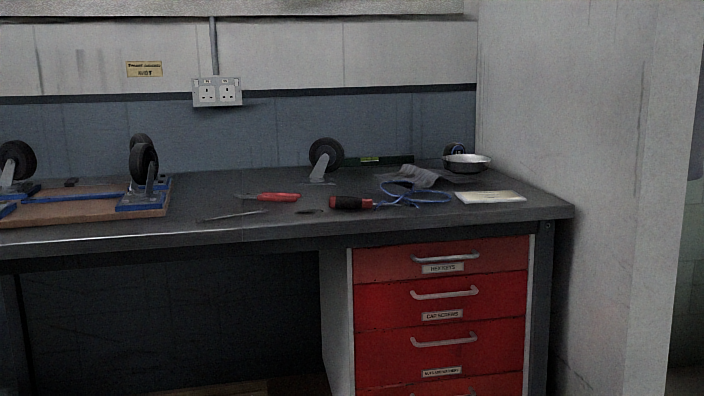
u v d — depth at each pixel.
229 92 1.817
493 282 1.437
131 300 1.953
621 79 1.233
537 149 1.605
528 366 1.508
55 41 1.742
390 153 1.997
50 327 1.927
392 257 1.375
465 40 1.956
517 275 1.444
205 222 1.297
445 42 1.946
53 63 1.754
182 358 2.030
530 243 1.431
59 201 1.443
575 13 1.386
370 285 1.381
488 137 1.925
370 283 1.383
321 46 1.878
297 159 1.946
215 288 1.995
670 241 1.233
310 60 1.882
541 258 1.428
